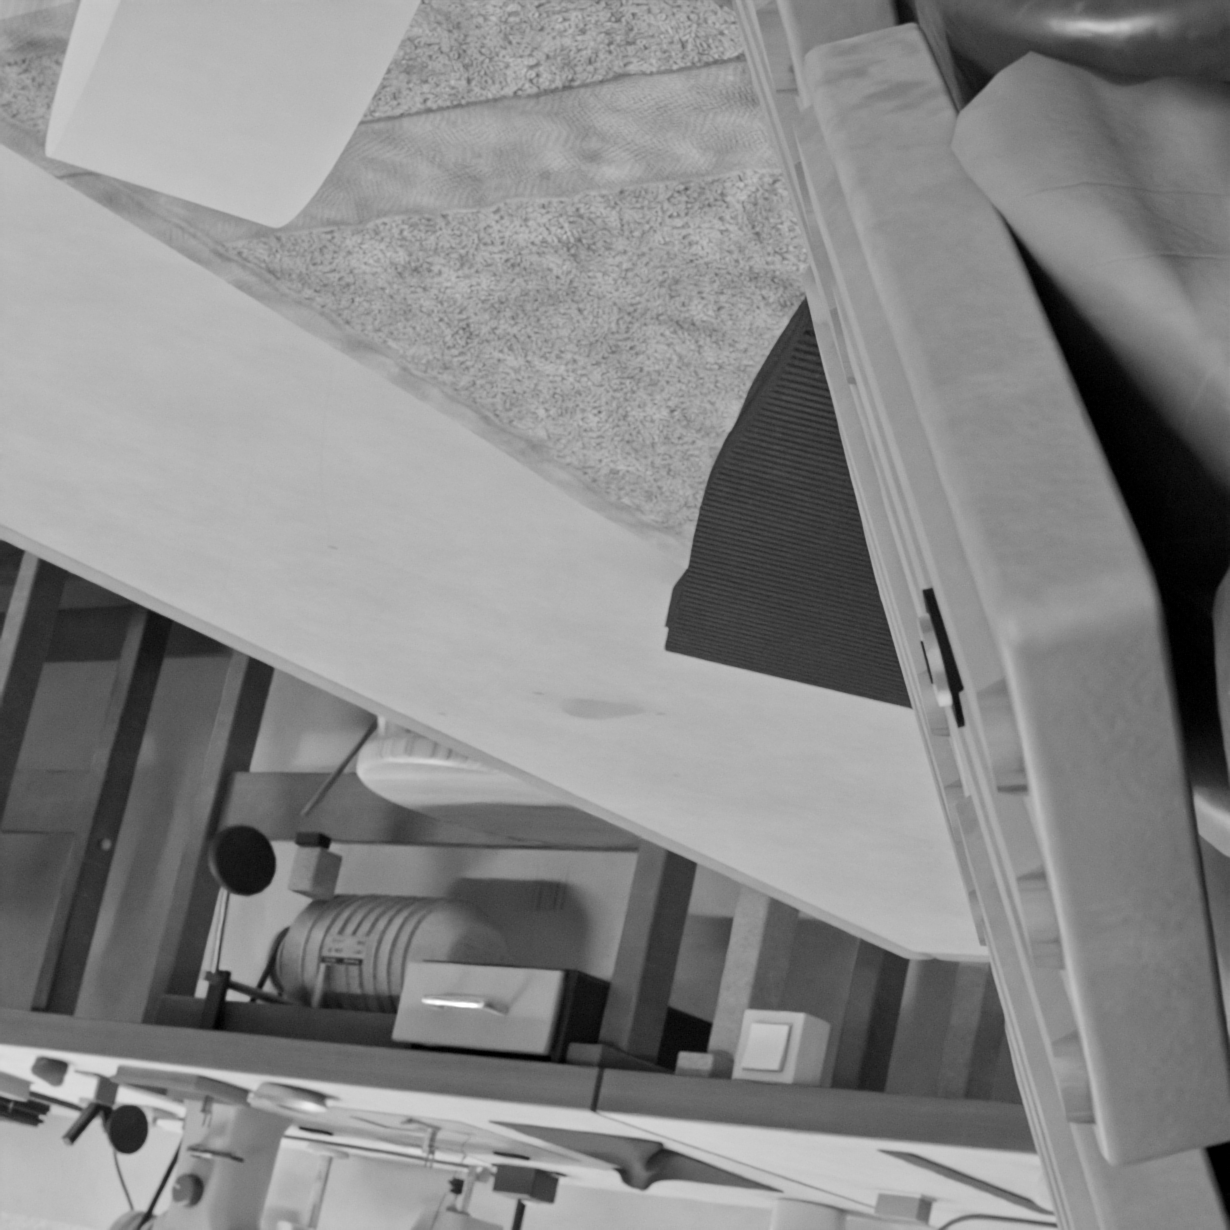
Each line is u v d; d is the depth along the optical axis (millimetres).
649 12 366
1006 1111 2301
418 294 474
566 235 440
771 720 700
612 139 404
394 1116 2946
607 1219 3308
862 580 533
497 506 585
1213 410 68
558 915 3520
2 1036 3130
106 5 215
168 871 4006
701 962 3355
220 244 470
